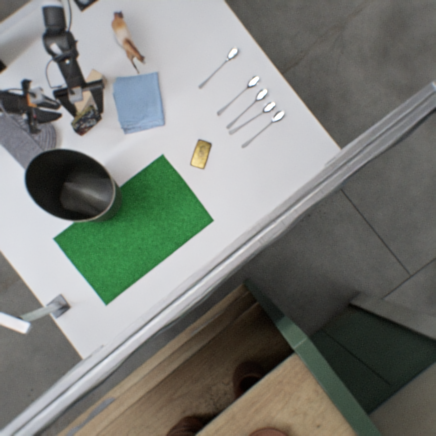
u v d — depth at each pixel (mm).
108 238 1663
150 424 1557
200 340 1968
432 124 2553
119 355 904
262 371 1424
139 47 1711
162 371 1960
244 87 1702
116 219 1667
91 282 1653
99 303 1652
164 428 1557
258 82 1703
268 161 1684
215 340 1574
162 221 1667
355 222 2520
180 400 1562
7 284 2501
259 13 2593
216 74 1705
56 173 1523
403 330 1792
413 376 1459
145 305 1652
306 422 1187
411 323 1762
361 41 2582
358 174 2536
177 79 1704
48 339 2482
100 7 1720
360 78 2570
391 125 941
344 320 2330
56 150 1398
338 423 1187
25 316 1359
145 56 1709
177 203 1671
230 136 1690
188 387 1564
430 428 1220
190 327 2386
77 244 1662
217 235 1667
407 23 2587
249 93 1700
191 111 1696
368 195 2529
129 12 1719
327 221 2520
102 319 1649
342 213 2523
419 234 2515
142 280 1657
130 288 1656
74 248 1661
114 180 1526
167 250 1660
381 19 2589
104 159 1685
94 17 1718
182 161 1685
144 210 1669
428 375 1424
